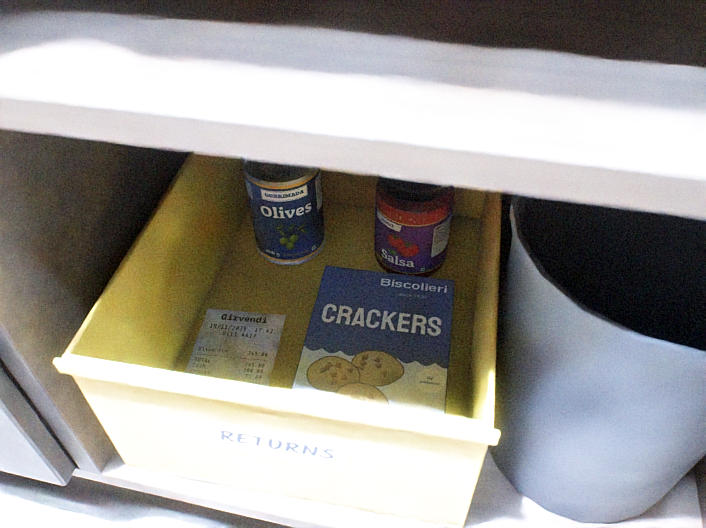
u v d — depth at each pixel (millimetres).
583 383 344
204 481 489
